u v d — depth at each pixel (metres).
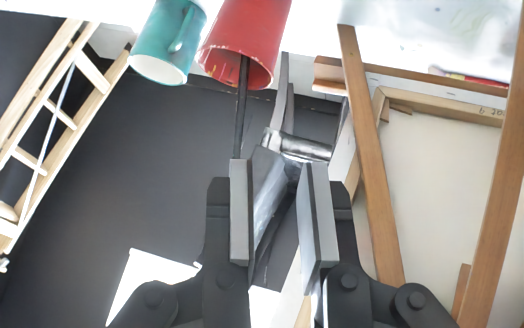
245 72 0.627
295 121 2.588
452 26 0.584
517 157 0.343
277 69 2.450
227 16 0.583
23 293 2.527
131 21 0.802
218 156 2.594
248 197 0.161
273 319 0.445
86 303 2.458
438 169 0.539
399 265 0.445
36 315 2.478
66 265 2.539
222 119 2.656
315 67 0.635
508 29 0.553
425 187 0.528
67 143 2.423
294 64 2.358
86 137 2.756
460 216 0.503
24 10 0.868
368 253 0.491
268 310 2.454
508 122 0.345
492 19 0.547
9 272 2.560
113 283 2.470
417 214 0.510
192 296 0.143
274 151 2.000
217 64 0.640
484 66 0.634
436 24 0.590
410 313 0.141
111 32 2.578
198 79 2.740
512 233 0.484
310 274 0.156
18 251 2.602
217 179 0.169
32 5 0.840
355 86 0.577
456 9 0.554
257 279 2.368
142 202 2.581
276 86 2.619
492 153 0.543
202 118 2.676
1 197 2.400
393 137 0.571
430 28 0.601
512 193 0.344
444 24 0.585
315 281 0.157
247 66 0.626
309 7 0.639
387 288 0.150
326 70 0.633
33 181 2.277
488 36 0.577
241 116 0.641
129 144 2.698
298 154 2.000
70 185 2.679
